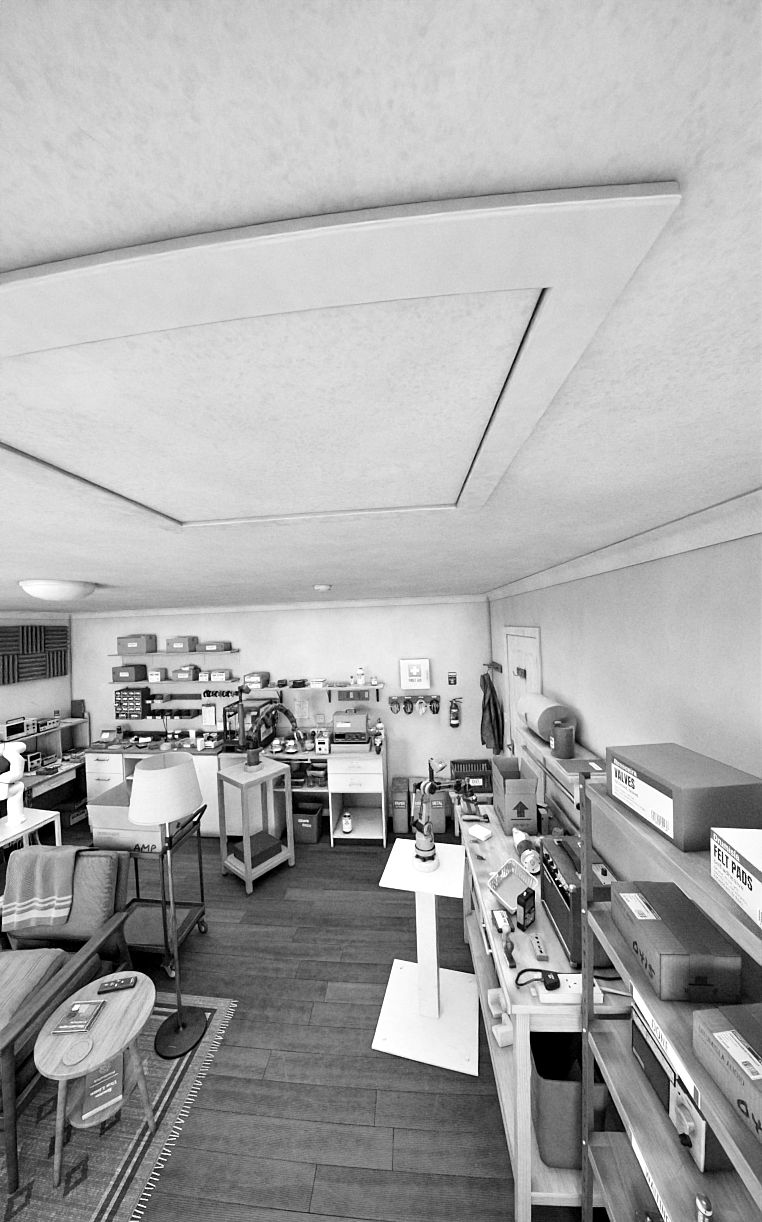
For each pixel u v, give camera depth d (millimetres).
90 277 241
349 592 3119
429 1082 1528
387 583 2520
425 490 734
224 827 3027
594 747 1740
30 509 741
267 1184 1218
